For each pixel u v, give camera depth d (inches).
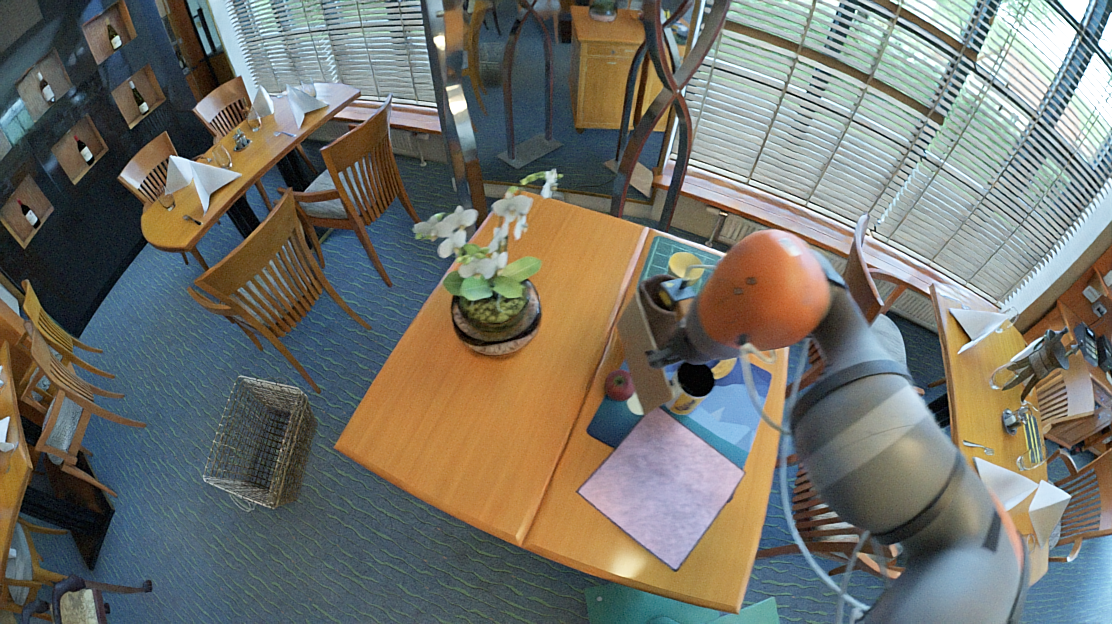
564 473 31.02
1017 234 50.32
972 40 33.92
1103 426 37.45
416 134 94.57
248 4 76.79
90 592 22.55
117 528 42.13
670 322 32.49
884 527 9.60
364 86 96.63
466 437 32.39
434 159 103.27
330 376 67.79
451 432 32.56
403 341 37.28
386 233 88.35
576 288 41.38
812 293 13.26
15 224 37.15
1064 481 31.96
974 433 33.19
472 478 30.47
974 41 33.63
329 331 73.17
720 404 34.46
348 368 68.95
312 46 86.75
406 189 97.37
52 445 32.36
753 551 27.14
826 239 73.59
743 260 14.54
